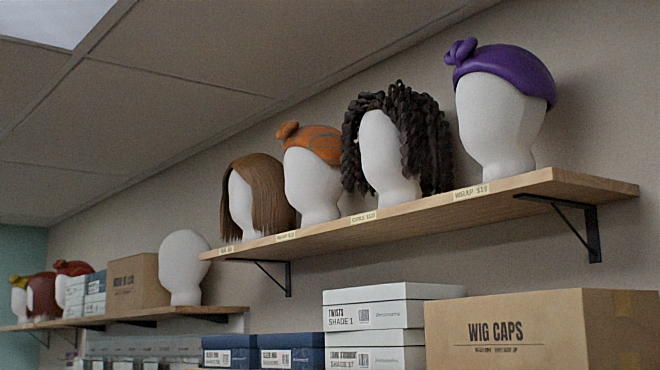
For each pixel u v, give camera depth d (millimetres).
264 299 2229
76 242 3889
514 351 1145
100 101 2140
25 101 2127
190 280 2348
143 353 2909
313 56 1834
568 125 1386
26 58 1811
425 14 1610
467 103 1285
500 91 1262
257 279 2278
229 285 2424
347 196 1940
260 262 2152
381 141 1492
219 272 2494
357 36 1719
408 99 1494
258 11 1579
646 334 1118
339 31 1689
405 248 1726
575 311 1056
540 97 1277
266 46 1767
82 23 1623
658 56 1250
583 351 1037
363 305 1475
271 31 1682
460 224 1513
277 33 1694
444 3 1559
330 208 1748
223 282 2462
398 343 1380
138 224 3173
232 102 2172
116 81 1981
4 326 4134
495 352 1179
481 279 1520
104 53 1790
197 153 2755
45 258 4342
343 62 1878
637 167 1258
